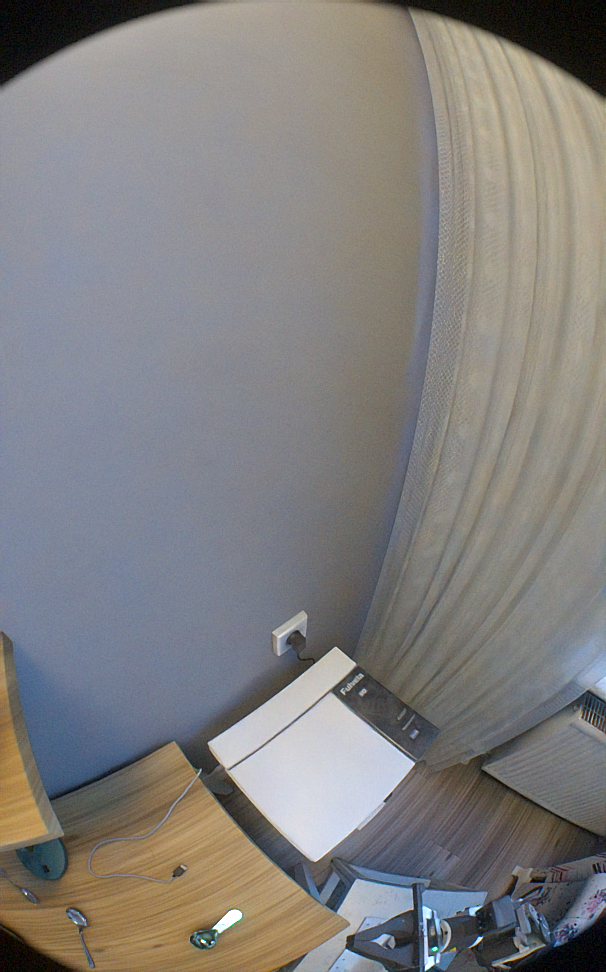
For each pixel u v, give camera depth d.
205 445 0.296
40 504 0.201
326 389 0.376
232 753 0.491
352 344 0.369
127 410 0.225
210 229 0.186
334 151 0.191
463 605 0.575
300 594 0.576
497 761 0.701
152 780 0.399
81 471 0.218
